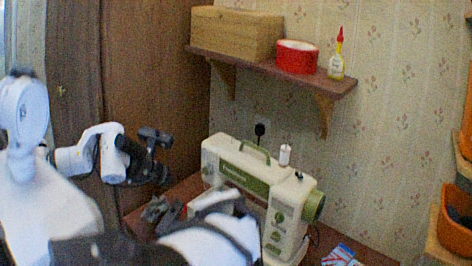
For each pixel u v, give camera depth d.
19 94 0.221
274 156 1.130
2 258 0.170
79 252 0.196
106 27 0.773
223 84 1.203
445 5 0.544
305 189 0.740
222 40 0.900
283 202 0.727
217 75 1.211
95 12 0.761
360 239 0.963
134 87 0.931
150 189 1.122
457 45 0.553
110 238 0.242
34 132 0.256
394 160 0.815
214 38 0.917
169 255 0.261
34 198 0.254
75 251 0.197
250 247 0.374
